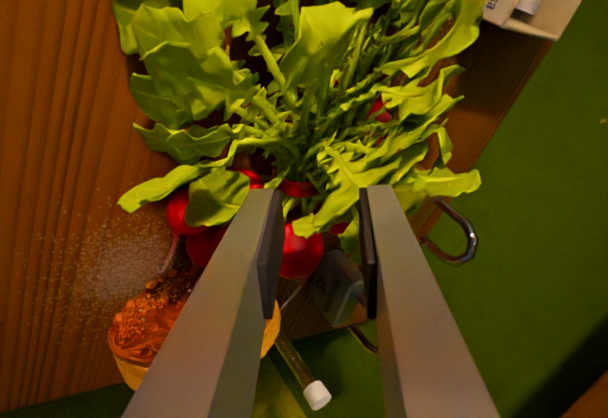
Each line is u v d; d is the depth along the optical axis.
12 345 0.232
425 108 0.125
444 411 0.055
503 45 0.304
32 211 0.195
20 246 0.202
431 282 0.079
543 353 0.346
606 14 0.315
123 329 0.222
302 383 0.293
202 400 0.059
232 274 0.084
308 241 0.229
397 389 0.063
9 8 0.148
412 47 0.228
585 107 0.324
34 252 0.207
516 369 0.361
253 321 0.088
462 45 0.129
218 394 0.062
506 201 0.366
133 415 0.057
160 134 0.170
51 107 0.174
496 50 0.303
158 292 0.247
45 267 0.215
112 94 0.183
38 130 0.176
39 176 0.187
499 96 0.338
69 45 0.164
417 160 0.142
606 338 0.315
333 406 0.511
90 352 0.267
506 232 0.366
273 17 0.201
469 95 0.317
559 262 0.337
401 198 0.186
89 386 0.285
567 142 0.333
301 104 0.174
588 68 0.323
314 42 0.126
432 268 0.417
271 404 0.540
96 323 0.255
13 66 0.159
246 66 0.208
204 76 0.148
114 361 0.283
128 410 0.058
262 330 0.097
